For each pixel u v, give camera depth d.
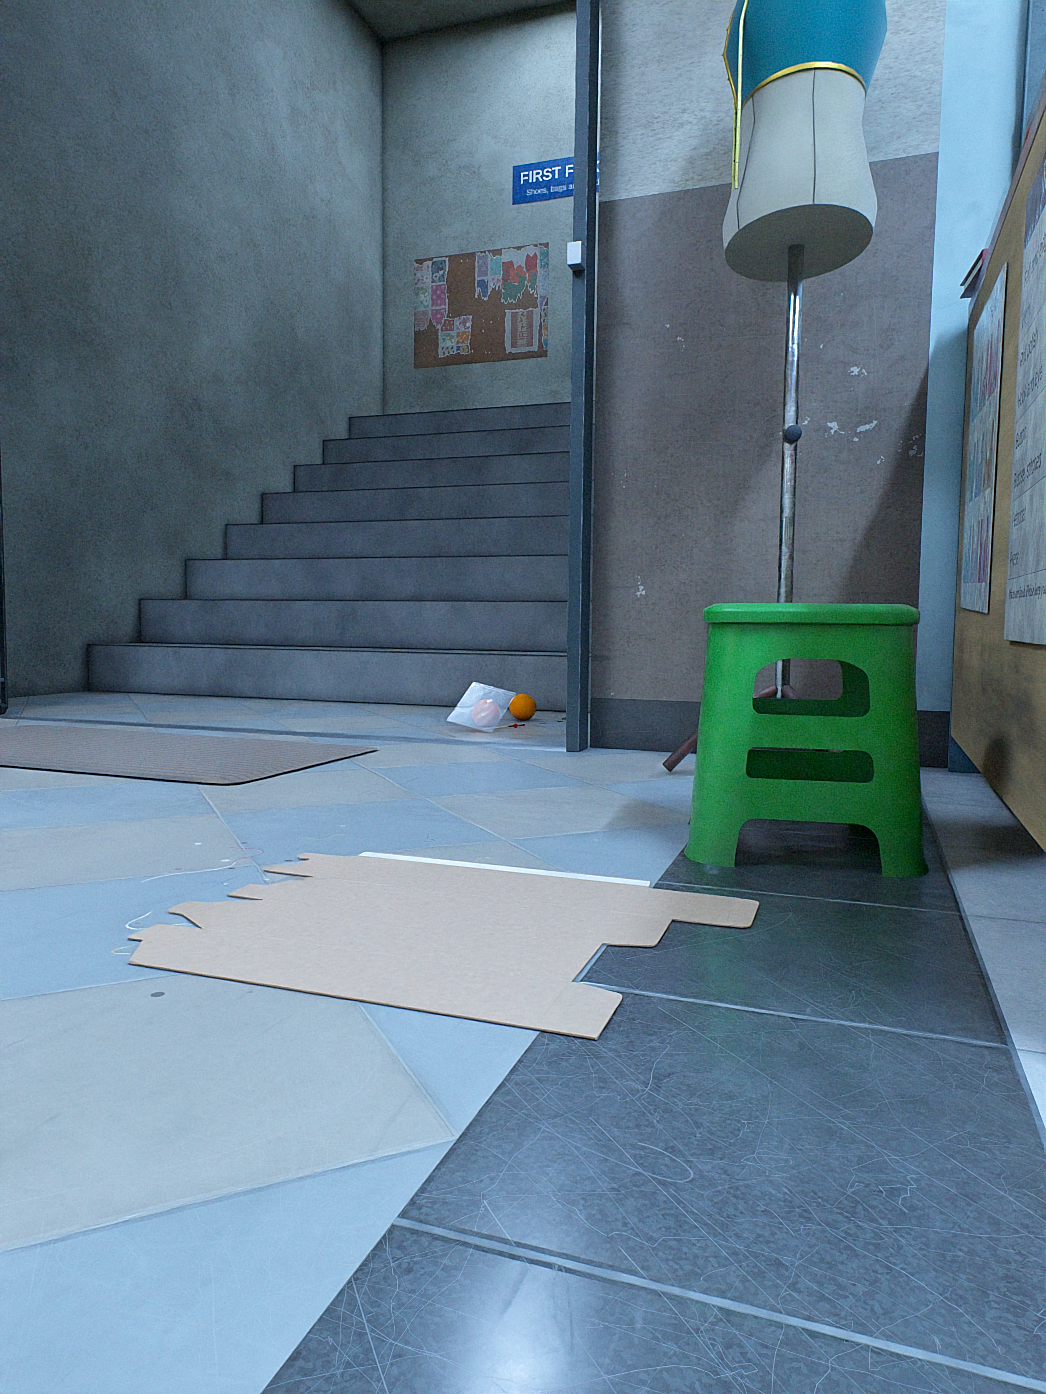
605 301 2.002
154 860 1.085
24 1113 0.536
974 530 1.481
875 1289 0.402
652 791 1.550
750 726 1.080
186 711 2.769
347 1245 0.426
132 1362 0.360
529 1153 0.499
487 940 0.818
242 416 4.278
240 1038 0.631
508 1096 0.558
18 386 3.154
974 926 0.880
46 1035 0.635
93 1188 0.467
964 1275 0.412
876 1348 0.370
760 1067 0.597
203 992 0.707
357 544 3.975
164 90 3.759
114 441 3.559
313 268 4.786
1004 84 1.735
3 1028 0.645
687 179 1.931
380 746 2.058
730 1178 0.479
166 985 0.720
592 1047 0.622
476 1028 0.649
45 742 2.014
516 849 1.151
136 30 3.612
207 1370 0.356
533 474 4.260
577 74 1.908
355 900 0.930
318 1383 0.350
